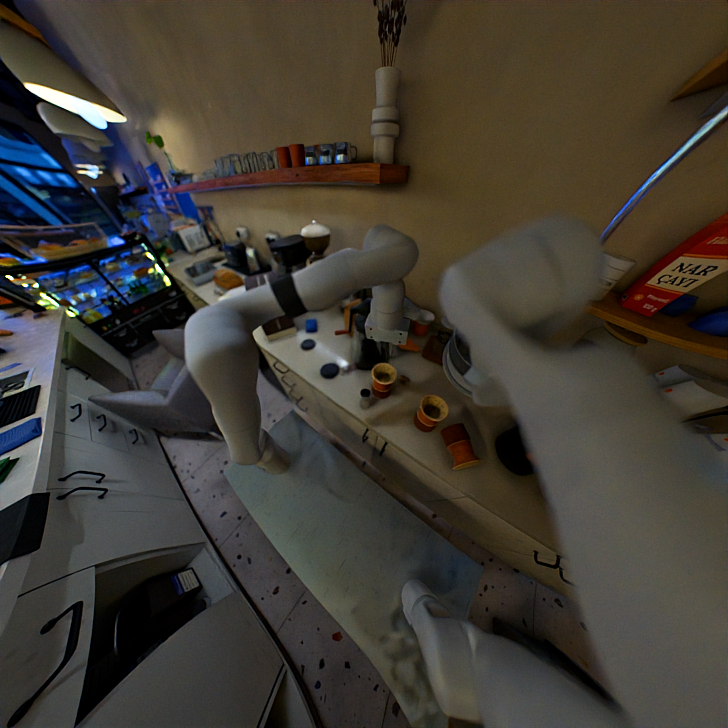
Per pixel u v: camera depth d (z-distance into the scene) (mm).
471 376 284
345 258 262
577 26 326
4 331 1045
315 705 647
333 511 636
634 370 68
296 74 643
